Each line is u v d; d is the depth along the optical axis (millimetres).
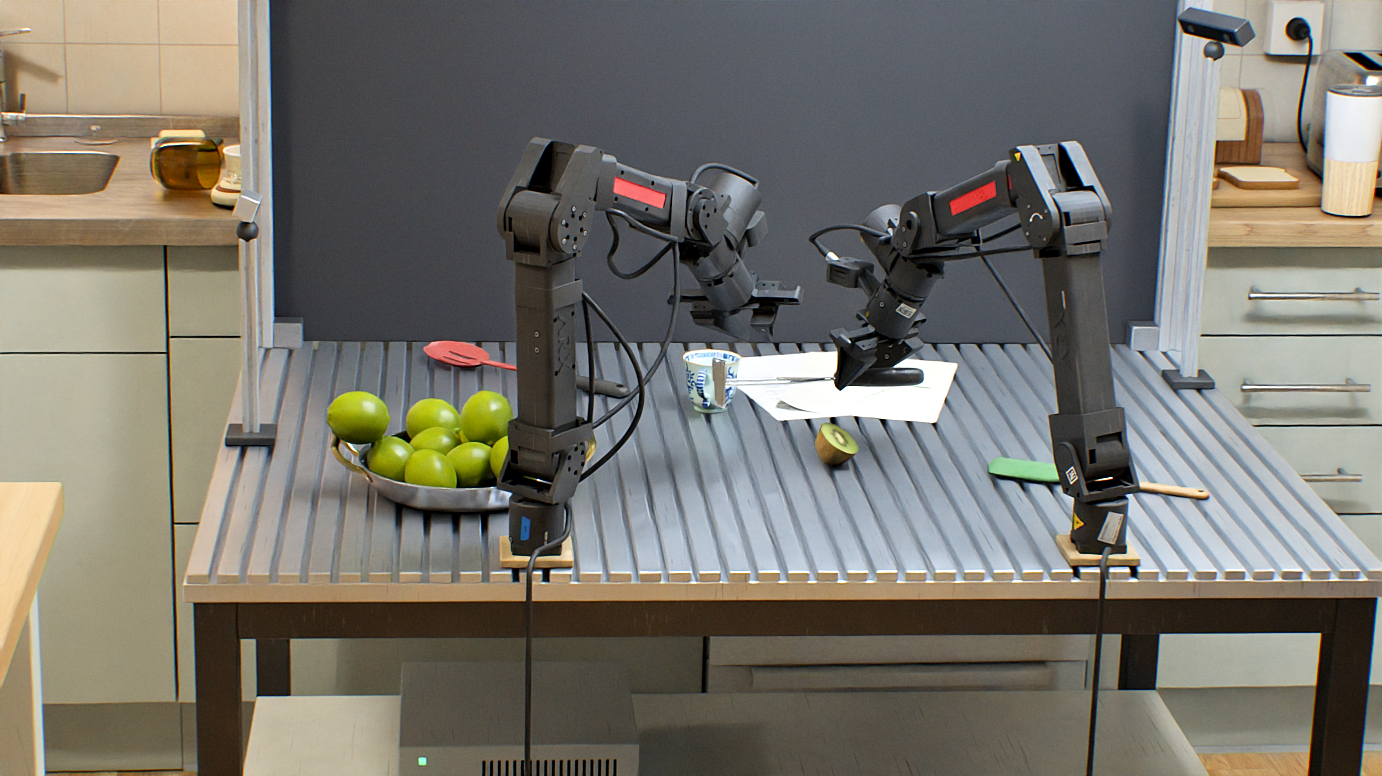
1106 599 3087
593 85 3832
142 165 4293
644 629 3052
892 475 3377
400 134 3829
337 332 3900
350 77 3802
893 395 3709
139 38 4476
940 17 3846
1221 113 4492
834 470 3390
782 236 3914
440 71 3810
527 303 2975
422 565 3051
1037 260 3955
